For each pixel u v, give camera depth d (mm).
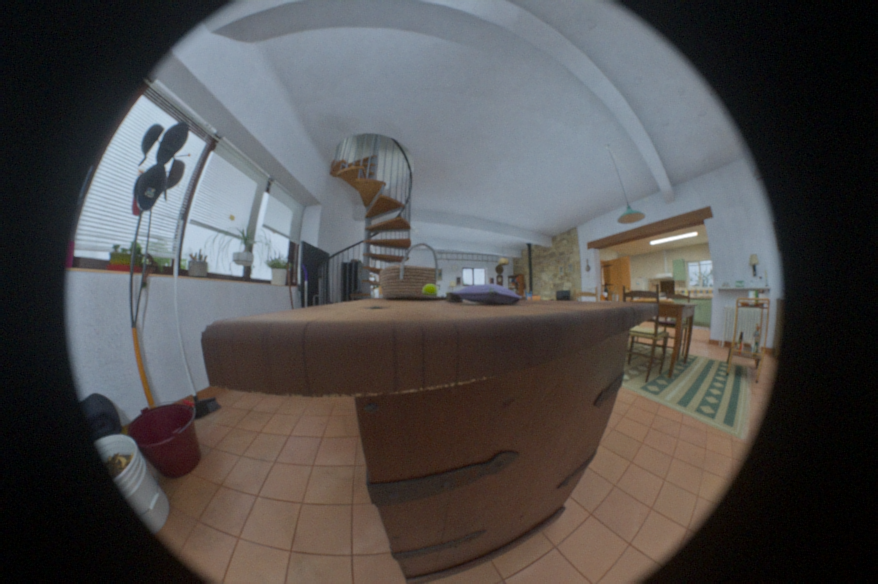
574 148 1600
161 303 409
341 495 404
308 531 222
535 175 2470
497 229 4784
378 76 957
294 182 1725
